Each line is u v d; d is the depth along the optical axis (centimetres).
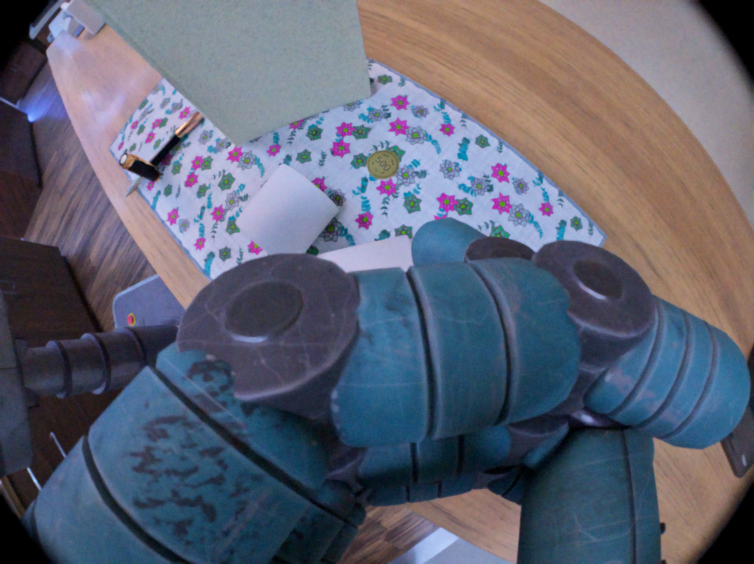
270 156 24.2
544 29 23.3
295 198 18.2
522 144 22.7
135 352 59.2
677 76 17.4
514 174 22.4
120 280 119.1
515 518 20.2
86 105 29.0
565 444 5.6
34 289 83.6
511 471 8.2
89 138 27.9
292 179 18.1
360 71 20.1
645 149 21.5
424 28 24.3
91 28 29.7
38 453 42.5
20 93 159.1
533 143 22.6
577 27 23.1
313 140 23.9
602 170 21.8
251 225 18.1
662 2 11.4
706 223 20.1
